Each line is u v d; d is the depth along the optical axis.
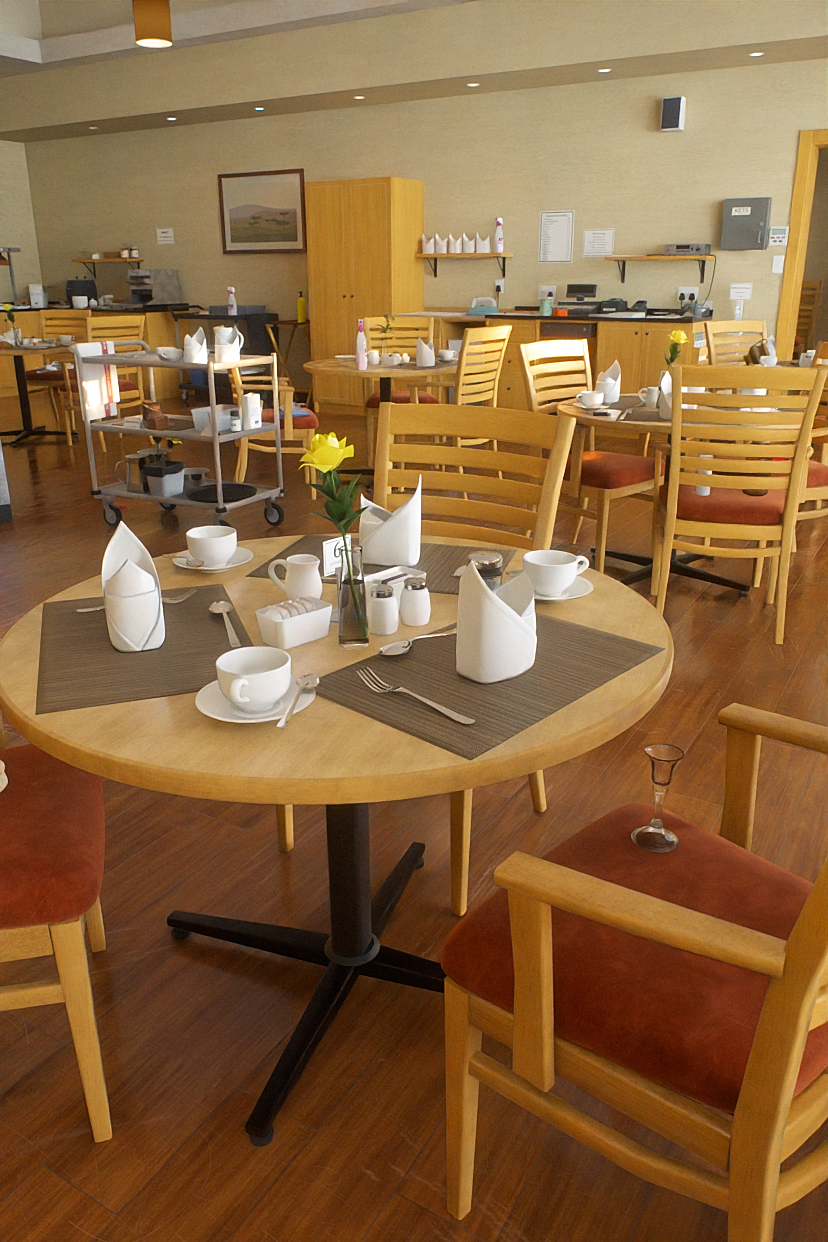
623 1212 1.304
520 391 7.695
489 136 7.759
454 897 1.899
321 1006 1.594
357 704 1.193
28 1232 1.277
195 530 1.752
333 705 1.193
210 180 9.307
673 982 1.059
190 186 9.452
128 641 1.351
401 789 1.028
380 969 1.692
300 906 1.942
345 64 7.462
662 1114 0.996
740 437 3.105
